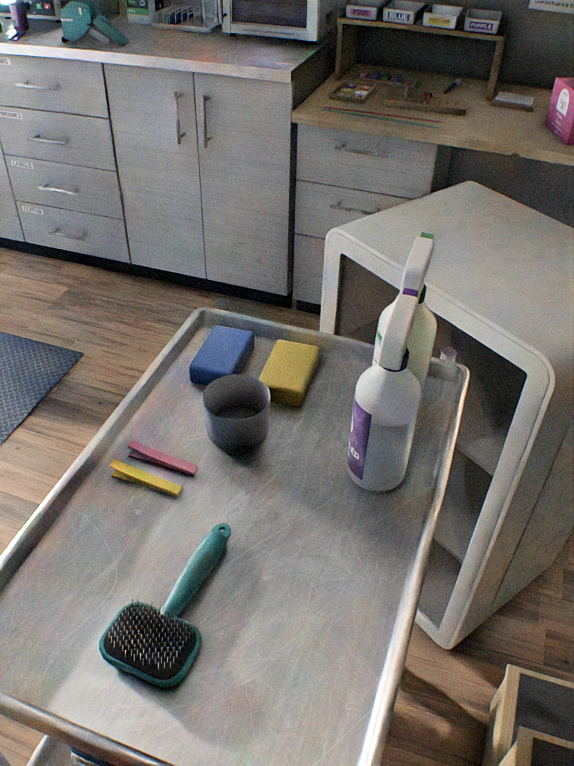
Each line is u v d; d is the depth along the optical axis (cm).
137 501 77.2
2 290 261.6
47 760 85.5
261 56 199.9
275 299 253.5
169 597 66.1
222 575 69.9
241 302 256.7
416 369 82.6
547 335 97.2
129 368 226.0
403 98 201.6
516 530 124.2
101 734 54.7
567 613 158.0
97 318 247.7
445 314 107.1
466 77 228.0
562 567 167.9
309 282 236.0
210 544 70.7
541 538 138.7
